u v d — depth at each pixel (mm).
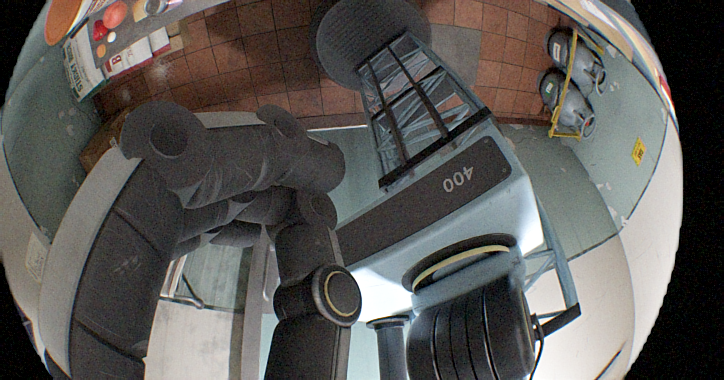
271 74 1450
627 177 711
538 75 1358
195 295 917
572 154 1332
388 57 1090
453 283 284
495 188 199
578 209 1008
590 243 839
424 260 262
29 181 501
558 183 1164
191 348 744
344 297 94
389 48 1007
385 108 792
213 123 57
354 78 1194
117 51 444
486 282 253
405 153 637
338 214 1136
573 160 1288
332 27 1001
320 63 1140
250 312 835
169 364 671
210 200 59
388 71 1143
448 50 1334
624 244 702
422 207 251
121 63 867
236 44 1279
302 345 77
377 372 670
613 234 806
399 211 272
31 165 523
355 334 775
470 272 274
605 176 975
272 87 1515
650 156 411
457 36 1258
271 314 840
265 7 1133
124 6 325
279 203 110
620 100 661
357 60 1124
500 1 1017
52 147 777
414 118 825
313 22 1030
